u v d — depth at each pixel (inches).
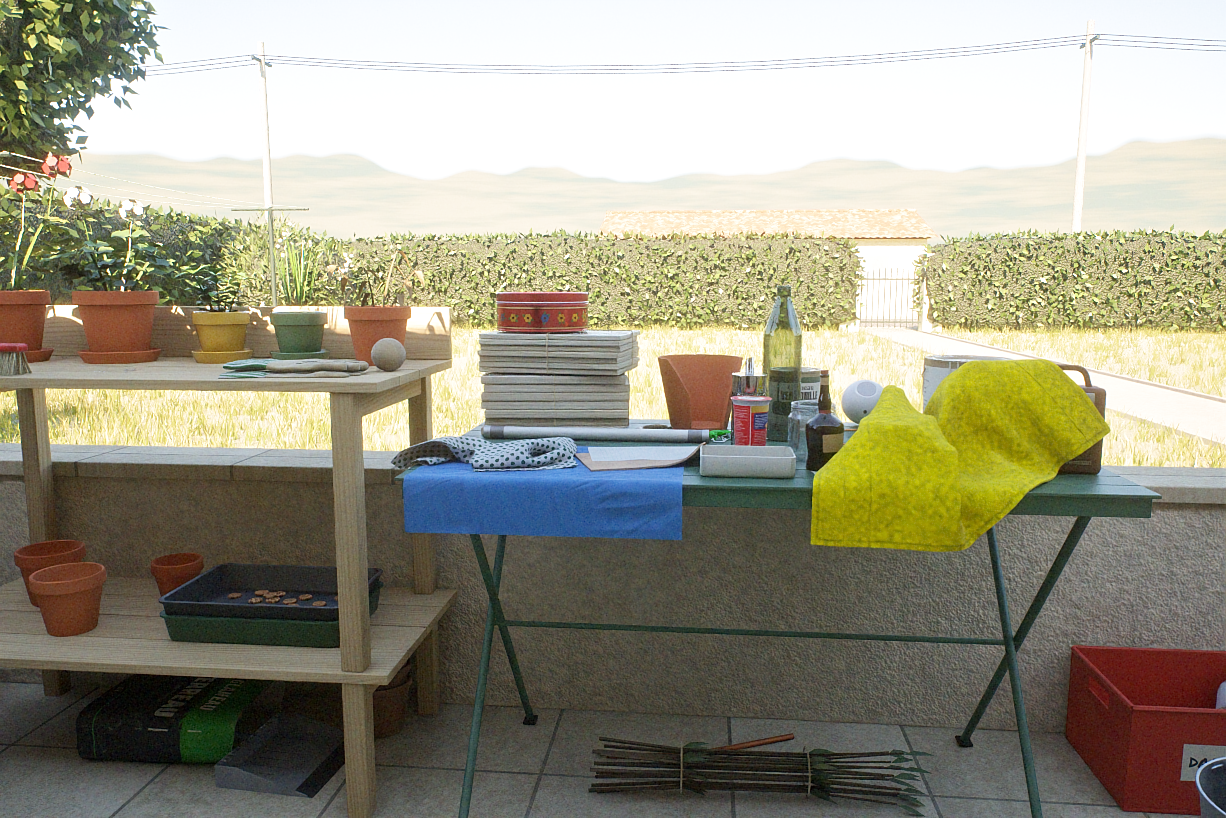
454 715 87.15
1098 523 80.80
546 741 82.24
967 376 59.45
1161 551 80.59
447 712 87.75
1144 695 81.52
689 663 86.44
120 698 80.43
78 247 82.44
